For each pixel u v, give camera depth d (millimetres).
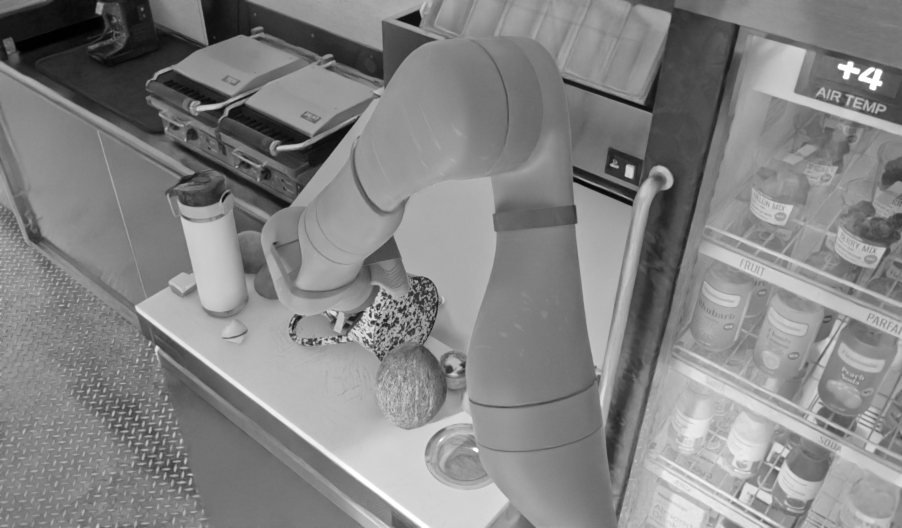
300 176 1662
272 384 1236
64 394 2542
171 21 2562
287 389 1229
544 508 536
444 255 1399
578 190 1379
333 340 1269
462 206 1437
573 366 525
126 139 2036
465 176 515
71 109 2166
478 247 1385
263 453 1340
